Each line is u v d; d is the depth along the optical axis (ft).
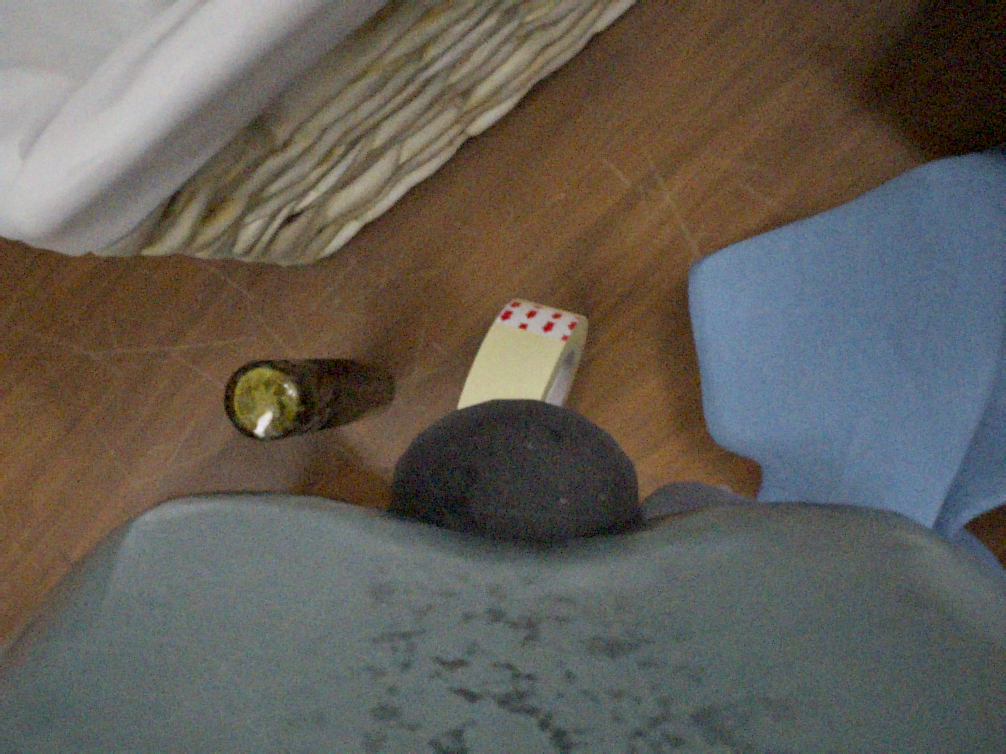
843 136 0.783
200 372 1.024
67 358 1.083
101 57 0.620
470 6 0.628
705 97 0.816
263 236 0.795
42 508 1.121
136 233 0.616
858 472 0.687
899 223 0.694
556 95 0.859
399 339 0.940
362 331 0.952
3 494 1.139
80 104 0.500
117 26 0.692
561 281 0.878
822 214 0.744
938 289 0.666
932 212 0.689
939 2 0.748
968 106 0.750
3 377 1.118
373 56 0.619
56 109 0.537
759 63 0.798
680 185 0.832
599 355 0.874
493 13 0.681
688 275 0.838
